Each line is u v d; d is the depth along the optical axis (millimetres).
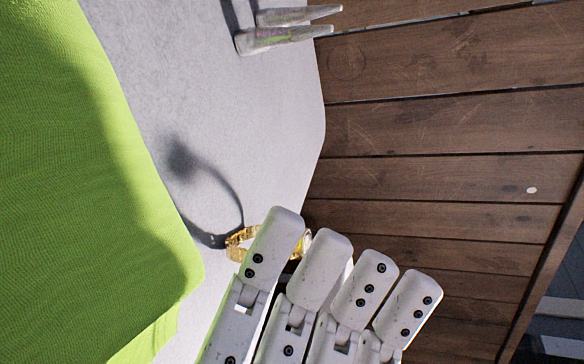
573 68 538
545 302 1975
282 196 334
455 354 1300
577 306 1919
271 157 305
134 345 140
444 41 561
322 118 503
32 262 73
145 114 155
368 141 736
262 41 231
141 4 152
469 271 950
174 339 175
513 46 539
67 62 77
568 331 1848
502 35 533
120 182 93
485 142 665
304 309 116
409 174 768
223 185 223
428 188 781
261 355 109
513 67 560
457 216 815
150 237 102
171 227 111
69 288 80
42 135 74
